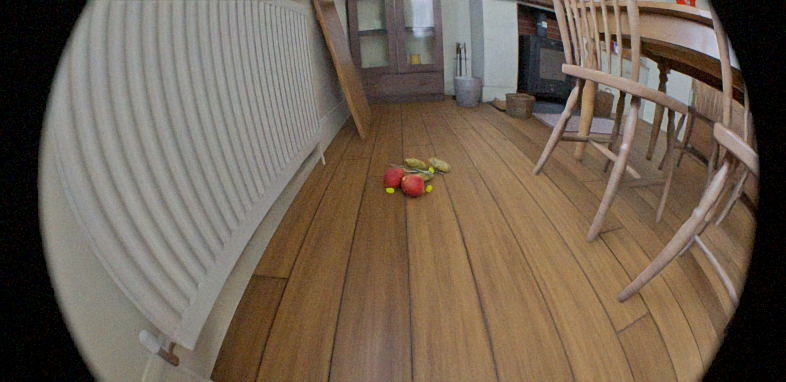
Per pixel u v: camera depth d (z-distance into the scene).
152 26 0.142
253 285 0.490
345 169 1.007
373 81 2.004
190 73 0.258
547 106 1.946
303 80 0.747
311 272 0.535
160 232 0.208
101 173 0.107
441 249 0.583
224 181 0.372
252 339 0.362
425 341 0.376
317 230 0.673
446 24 2.047
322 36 1.171
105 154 0.114
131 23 0.100
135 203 0.165
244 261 0.497
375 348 0.369
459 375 0.309
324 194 0.844
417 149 1.142
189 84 0.257
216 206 0.340
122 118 0.136
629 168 0.520
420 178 0.769
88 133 0.080
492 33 1.731
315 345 0.370
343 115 1.635
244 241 0.414
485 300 0.439
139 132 0.172
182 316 0.210
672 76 1.229
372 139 1.308
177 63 0.222
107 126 0.111
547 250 0.530
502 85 1.976
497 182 0.838
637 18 0.231
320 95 1.193
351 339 0.386
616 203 0.643
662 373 0.123
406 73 1.968
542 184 0.802
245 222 0.426
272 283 0.500
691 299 0.207
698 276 0.240
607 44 0.374
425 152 1.106
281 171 0.604
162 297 0.184
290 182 0.808
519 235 0.593
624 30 0.448
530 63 1.838
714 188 0.128
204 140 0.311
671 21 0.207
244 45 0.392
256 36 0.435
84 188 0.078
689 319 0.169
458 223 0.664
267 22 0.470
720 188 0.112
